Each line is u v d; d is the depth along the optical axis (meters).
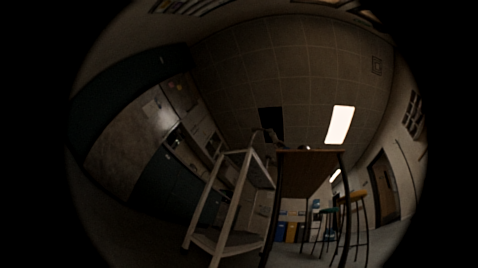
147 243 0.261
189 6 0.235
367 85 0.881
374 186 1.302
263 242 0.887
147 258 0.141
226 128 3.052
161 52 0.734
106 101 0.309
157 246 0.307
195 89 2.154
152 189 0.846
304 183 1.073
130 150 0.605
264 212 2.748
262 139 3.016
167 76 0.960
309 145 2.672
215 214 1.931
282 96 1.921
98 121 0.262
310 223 1.958
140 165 0.703
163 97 0.923
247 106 2.333
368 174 1.659
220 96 2.284
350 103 1.390
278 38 1.079
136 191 0.647
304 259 0.602
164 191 0.998
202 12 0.408
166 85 0.924
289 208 2.661
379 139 1.241
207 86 2.134
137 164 0.671
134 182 0.609
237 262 0.550
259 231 2.424
